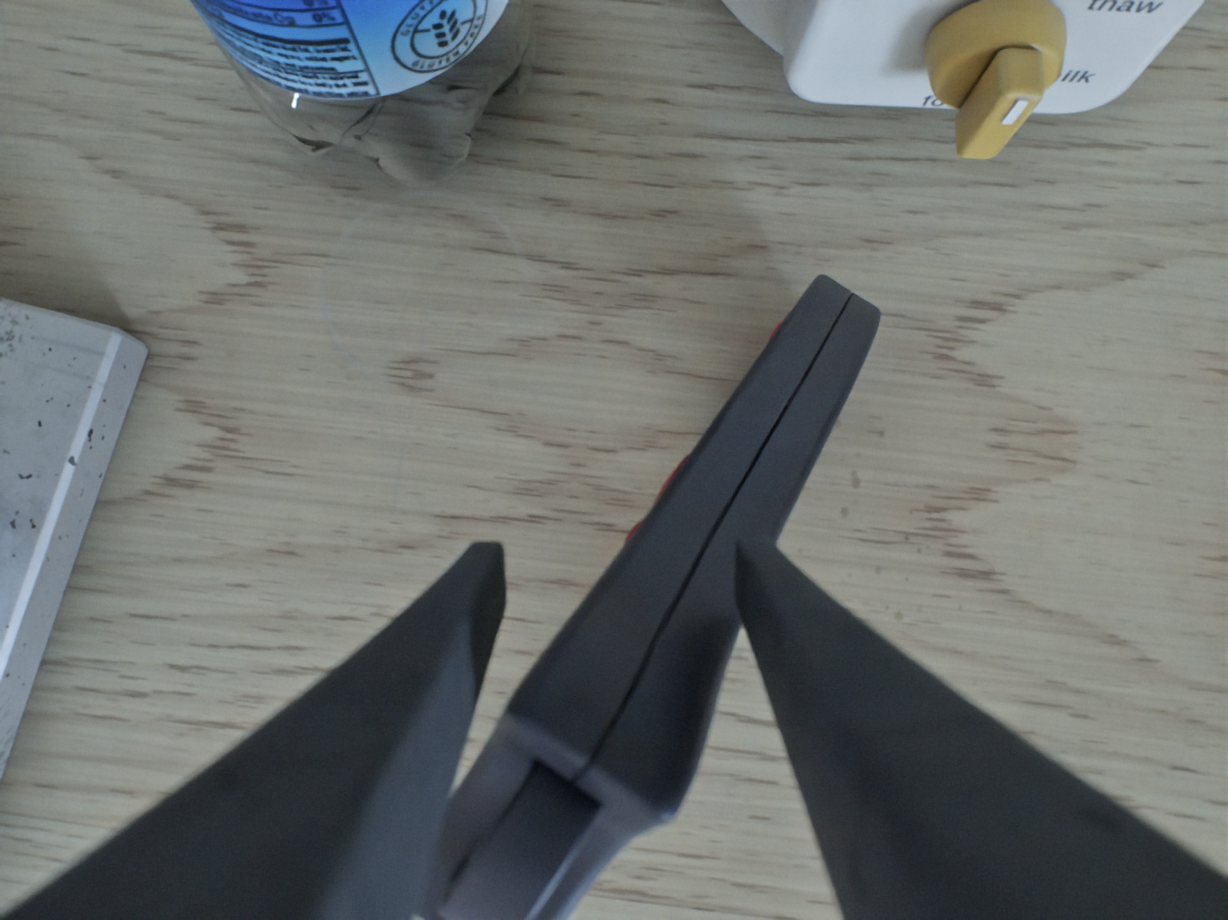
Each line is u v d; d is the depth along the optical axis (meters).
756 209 0.231
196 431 0.225
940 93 0.189
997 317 0.225
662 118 0.236
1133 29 0.182
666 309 0.227
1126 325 0.224
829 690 0.058
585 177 0.234
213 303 0.230
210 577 0.219
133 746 0.212
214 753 0.212
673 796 0.073
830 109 0.236
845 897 0.052
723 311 0.227
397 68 0.180
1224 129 0.233
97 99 0.240
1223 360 0.222
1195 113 0.234
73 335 0.213
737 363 0.225
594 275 0.229
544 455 0.222
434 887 0.091
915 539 0.217
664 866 0.206
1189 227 0.228
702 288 0.228
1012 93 0.170
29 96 0.241
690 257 0.230
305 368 0.227
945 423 0.221
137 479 0.223
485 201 0.233
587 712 0.075
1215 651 0.211
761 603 0.082
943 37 0.180
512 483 0.221
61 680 0.215
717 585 0.107
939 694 0.056
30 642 0.209
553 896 0.089
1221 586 0.213
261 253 0.232
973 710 0.053
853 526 0.218
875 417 0.222
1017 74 0.171
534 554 0.218
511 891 0.075
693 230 0.231
